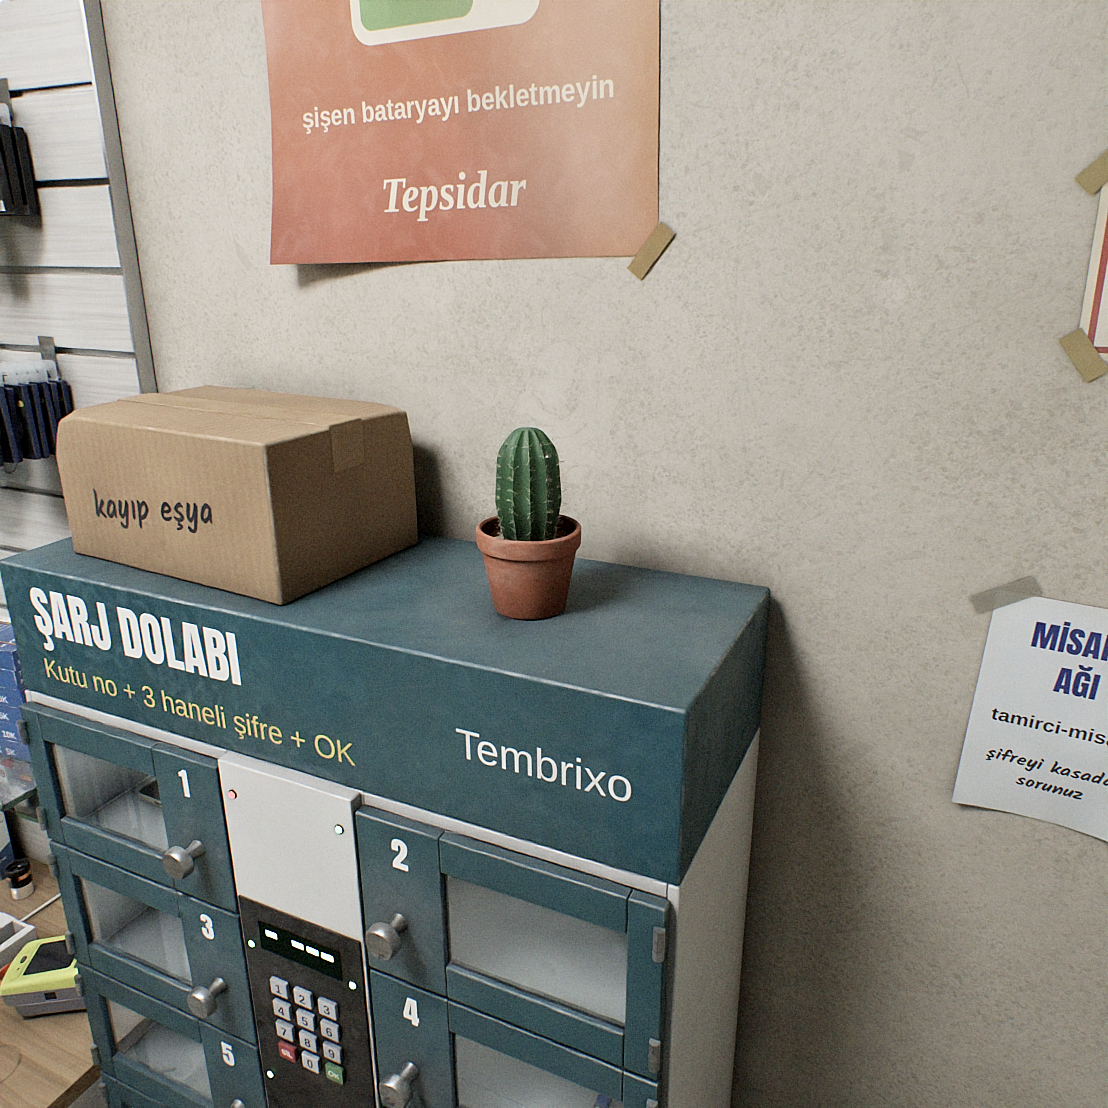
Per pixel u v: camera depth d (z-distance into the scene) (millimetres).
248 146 962
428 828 757
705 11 732
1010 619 768
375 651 731
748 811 893
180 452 808
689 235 790
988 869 844
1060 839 806
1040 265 684
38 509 1272
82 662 910
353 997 854
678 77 756
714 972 844
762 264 771
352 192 918
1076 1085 870
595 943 855
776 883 950
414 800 763
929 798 848
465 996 787
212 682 832
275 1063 946
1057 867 815
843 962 943
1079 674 758
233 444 769
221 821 865
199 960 954
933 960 897
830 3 693
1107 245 661
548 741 682
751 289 781
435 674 711
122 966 1027
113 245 1062
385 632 748
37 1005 1246
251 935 896
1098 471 708
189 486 814
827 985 960
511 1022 772
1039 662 768
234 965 928
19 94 1067
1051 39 641
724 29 730
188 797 877
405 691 730
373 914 808
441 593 829
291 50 903
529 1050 772
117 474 862
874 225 725
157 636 846
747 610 787
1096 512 717
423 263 913
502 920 885
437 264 906
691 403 835
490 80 824
